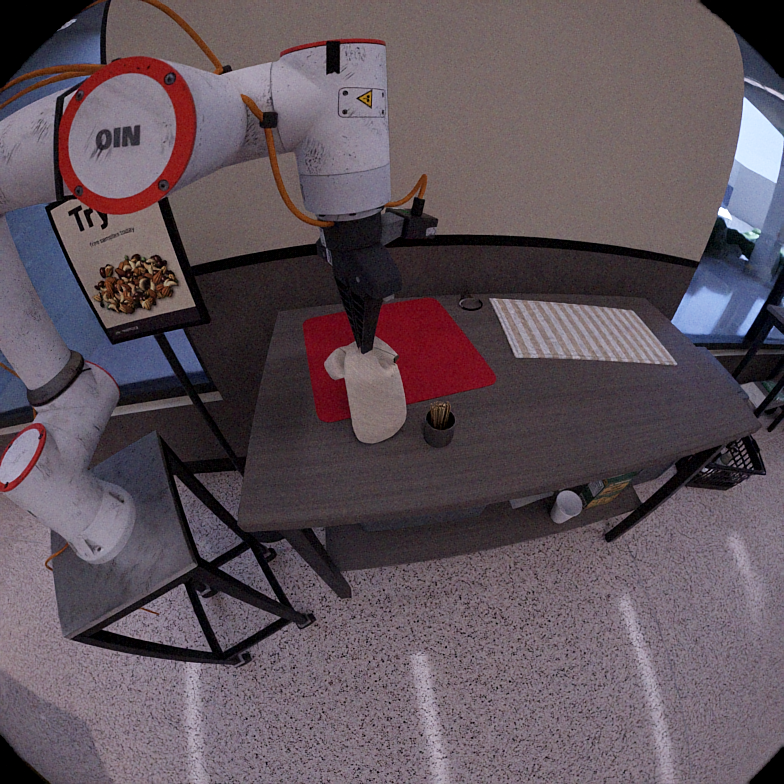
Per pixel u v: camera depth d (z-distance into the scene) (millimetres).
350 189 220
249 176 588
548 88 487
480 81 484
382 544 937
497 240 790
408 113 536
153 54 305
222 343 910
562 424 542
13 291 224
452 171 646
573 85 474
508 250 814
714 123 456
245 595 558
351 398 430
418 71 464
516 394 592
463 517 973
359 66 147
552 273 879
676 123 497
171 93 78
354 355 407
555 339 704
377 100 175
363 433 481
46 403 315
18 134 53
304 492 464
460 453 507
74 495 325
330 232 261
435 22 376
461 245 794
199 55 349
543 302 820
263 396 598
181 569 392
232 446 1280
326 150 193
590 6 290
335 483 475
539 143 595
